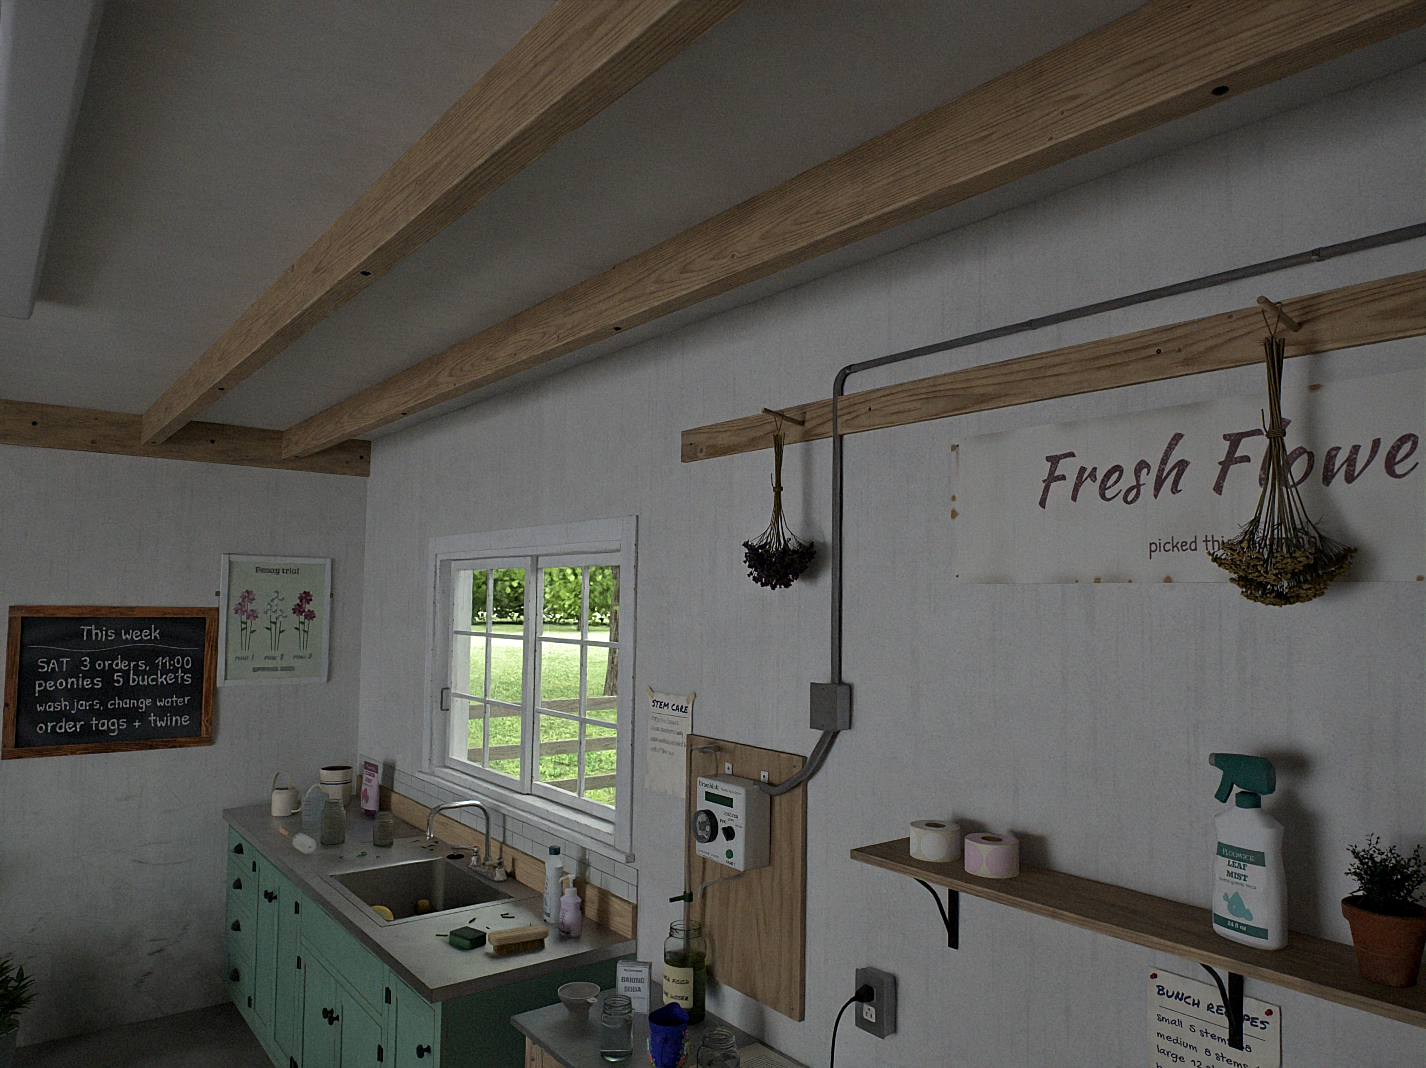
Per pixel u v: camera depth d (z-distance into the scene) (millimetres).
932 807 1979
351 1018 2964
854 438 2206
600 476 3084
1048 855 1764
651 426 2867
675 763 2679
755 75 1430
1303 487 1441
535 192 1857
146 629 4243
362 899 3420
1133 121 1270
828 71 1415
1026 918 1793
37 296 2544
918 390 2039
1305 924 1420
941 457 2005
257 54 1387
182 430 4336
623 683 2896
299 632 4648
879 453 2143
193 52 1383
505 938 2653
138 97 1510
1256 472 1496
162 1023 4157
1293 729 1448
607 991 2630
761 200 1838
